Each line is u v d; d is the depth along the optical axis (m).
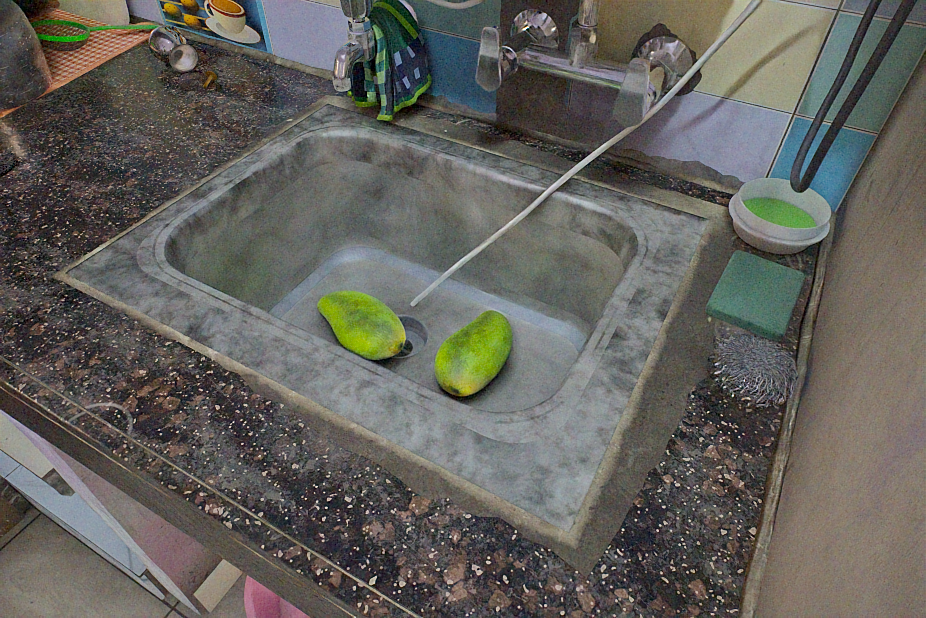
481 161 0.718
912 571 0.206
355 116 0.791
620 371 0.495
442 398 0.473
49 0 0.888
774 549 0.375
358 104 0.774
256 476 0.425
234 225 0.691
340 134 0.767
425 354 0.753
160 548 0.975
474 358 0.674
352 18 0.683
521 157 0.724
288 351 0.505
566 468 0.432
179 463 0.431
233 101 0.819
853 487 0.289
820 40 0.555
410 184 0.773
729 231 0.629
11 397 0.511
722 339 0.524
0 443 0.871
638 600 0.370
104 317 0.531
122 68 0.886
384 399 0.472
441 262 0.830
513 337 0.775
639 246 0.610
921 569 0.201
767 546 0.388
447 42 0.747
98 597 1.176
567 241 0.704
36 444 0.779
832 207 0.644
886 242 0.407
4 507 1.237
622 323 0.533
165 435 0.448
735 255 0.587
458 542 0.394
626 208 0.655
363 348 0.705
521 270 0.766
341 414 0.461
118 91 0.834
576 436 0.450
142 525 0.918
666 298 0.557
